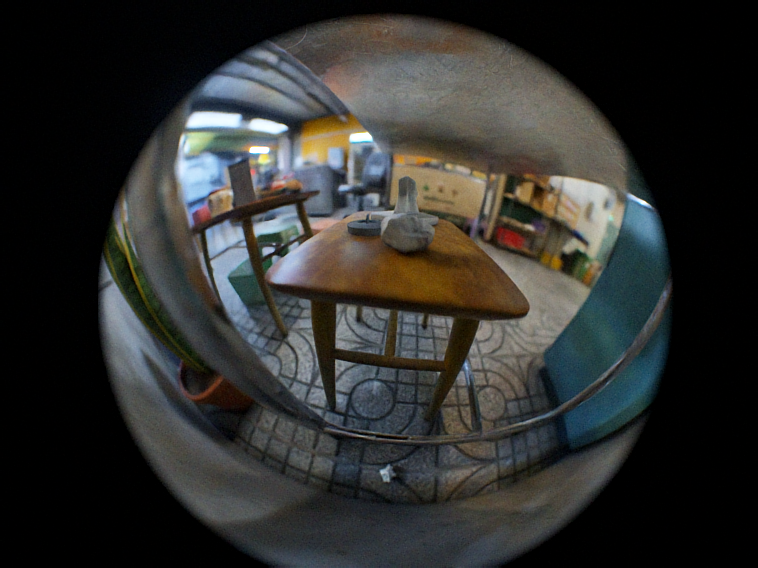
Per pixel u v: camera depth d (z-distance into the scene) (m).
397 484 0.228
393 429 0.353
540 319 0.733
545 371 0.420
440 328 0.660
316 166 1.926
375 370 0.499
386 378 0.478
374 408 0.399
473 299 0.108
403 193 0.251
